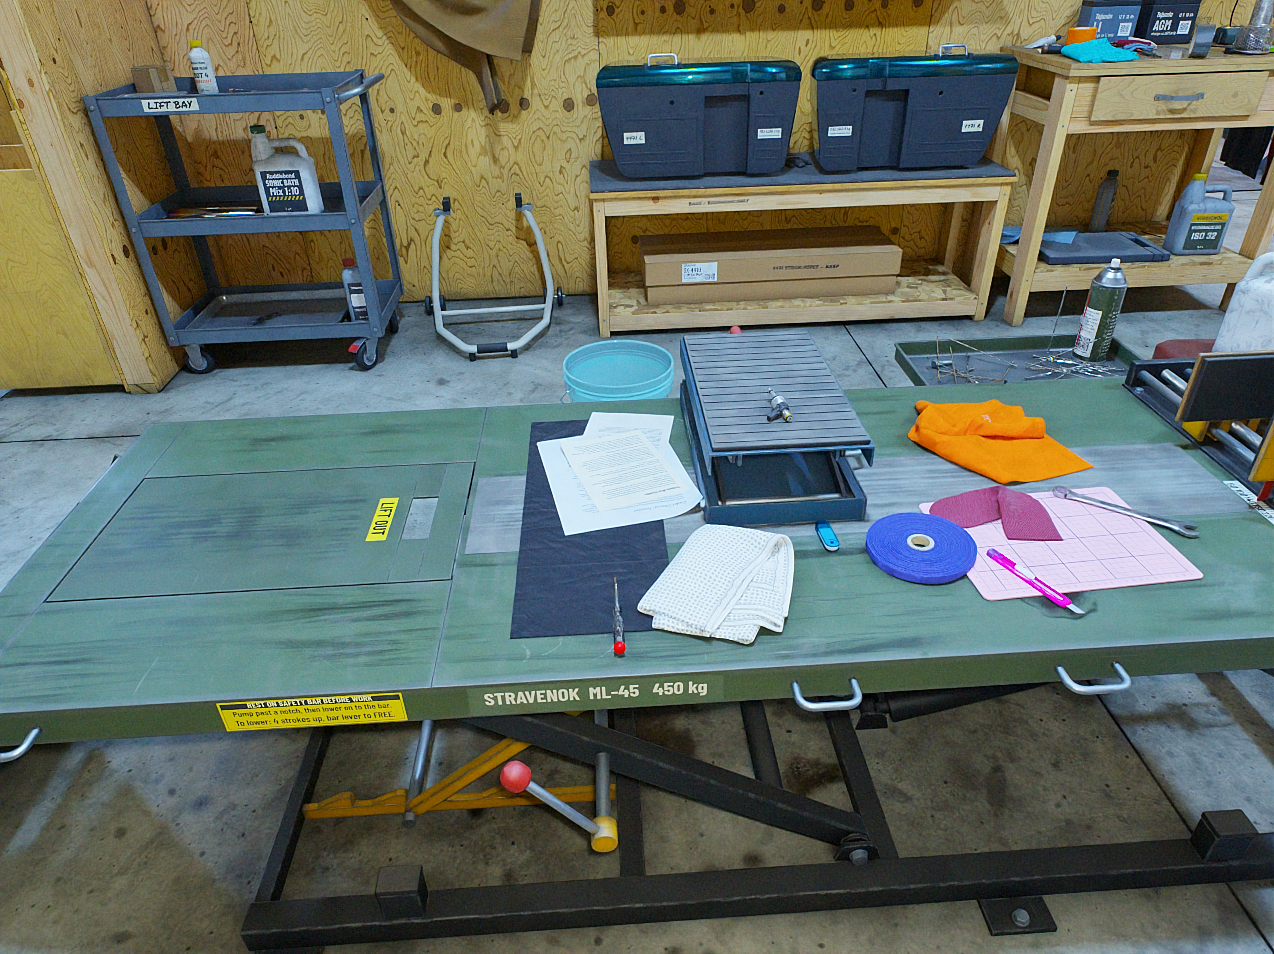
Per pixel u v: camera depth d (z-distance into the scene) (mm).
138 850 1421
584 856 1392
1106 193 3338
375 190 2952
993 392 1559
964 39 3140
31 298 2699
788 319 3209
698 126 2876
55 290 2689
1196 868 1287
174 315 3010
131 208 2662
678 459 1381
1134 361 1535
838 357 3008
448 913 1251
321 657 1018
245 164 3229
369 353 2980
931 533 1172
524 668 995
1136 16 3018
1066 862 1296
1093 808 1445
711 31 3077
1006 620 1044
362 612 1086
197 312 3116
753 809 1261
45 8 2378
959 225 3425
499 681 978
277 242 3394
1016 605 1067
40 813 1487
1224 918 1280
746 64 2791
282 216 2708
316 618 1078
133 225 2690
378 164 3049
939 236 3539
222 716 978
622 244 3480
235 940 1288
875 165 3007
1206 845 1280
